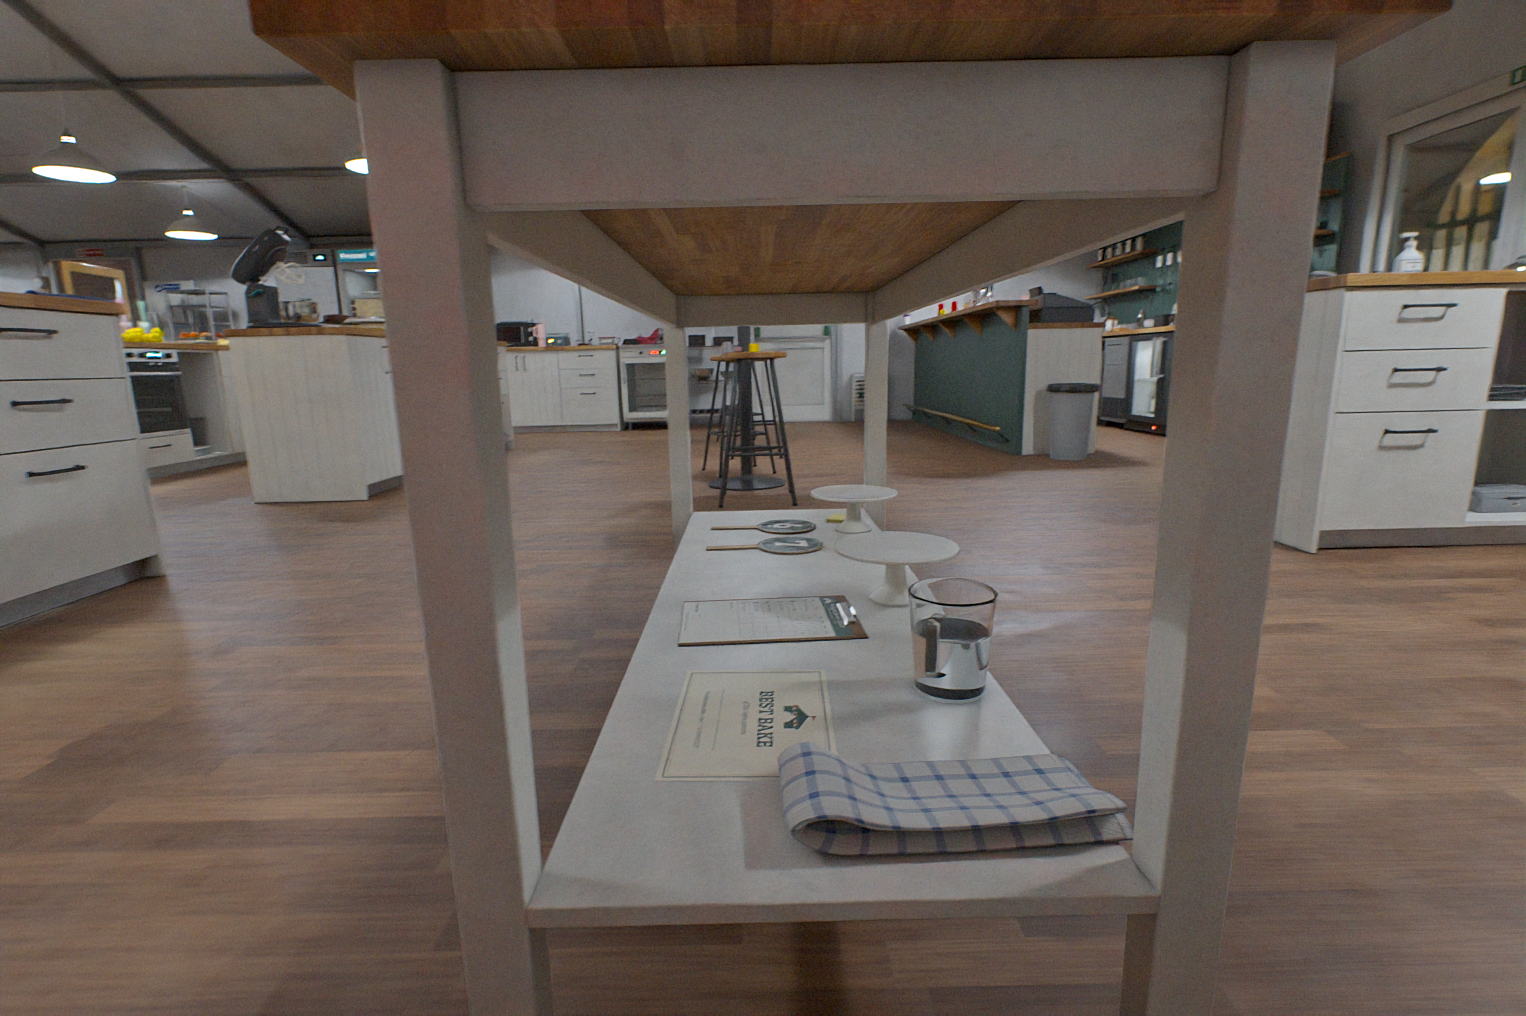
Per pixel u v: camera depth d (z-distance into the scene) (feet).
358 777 3.996
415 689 5.092
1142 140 1.688
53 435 6.902
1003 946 2.748
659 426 27.375
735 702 3.246
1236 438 1.766
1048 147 1.690
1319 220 16.390
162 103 19.497
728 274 5.435
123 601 7.257
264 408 12.415
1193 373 1.825
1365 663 5.176
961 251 4.044
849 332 27.333
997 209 3.304
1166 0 1.460
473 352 1.740
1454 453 7.827
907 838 2.252
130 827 3.595
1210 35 1.556
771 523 6.809
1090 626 6.006
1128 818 3.495
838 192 1.706
